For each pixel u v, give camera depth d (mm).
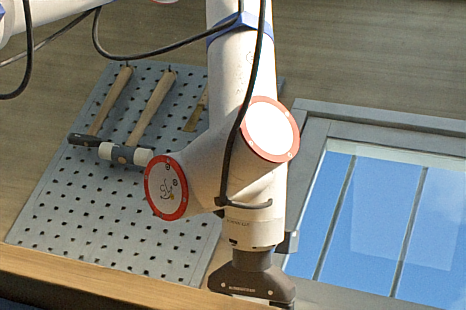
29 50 895
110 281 934
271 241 1082
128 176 1988
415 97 1989
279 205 1075
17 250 990
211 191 975
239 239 1085
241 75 948
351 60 2111
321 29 2207
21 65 2362
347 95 2037
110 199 1954
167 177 1006
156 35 2327
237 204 997
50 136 2154
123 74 2165
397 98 1998
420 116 1931
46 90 2272
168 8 2393
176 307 895
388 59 2087
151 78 2192
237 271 1123
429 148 1885
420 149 1888
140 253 1836
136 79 2202
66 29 1157
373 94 2022
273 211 1071
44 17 1064
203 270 1775
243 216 1074
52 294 966
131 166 2007
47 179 2035
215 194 978
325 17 2234
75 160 2057
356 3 2245
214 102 958
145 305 905
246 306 879
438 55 2061
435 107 1957
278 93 2068
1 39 1016
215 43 986
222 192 956
